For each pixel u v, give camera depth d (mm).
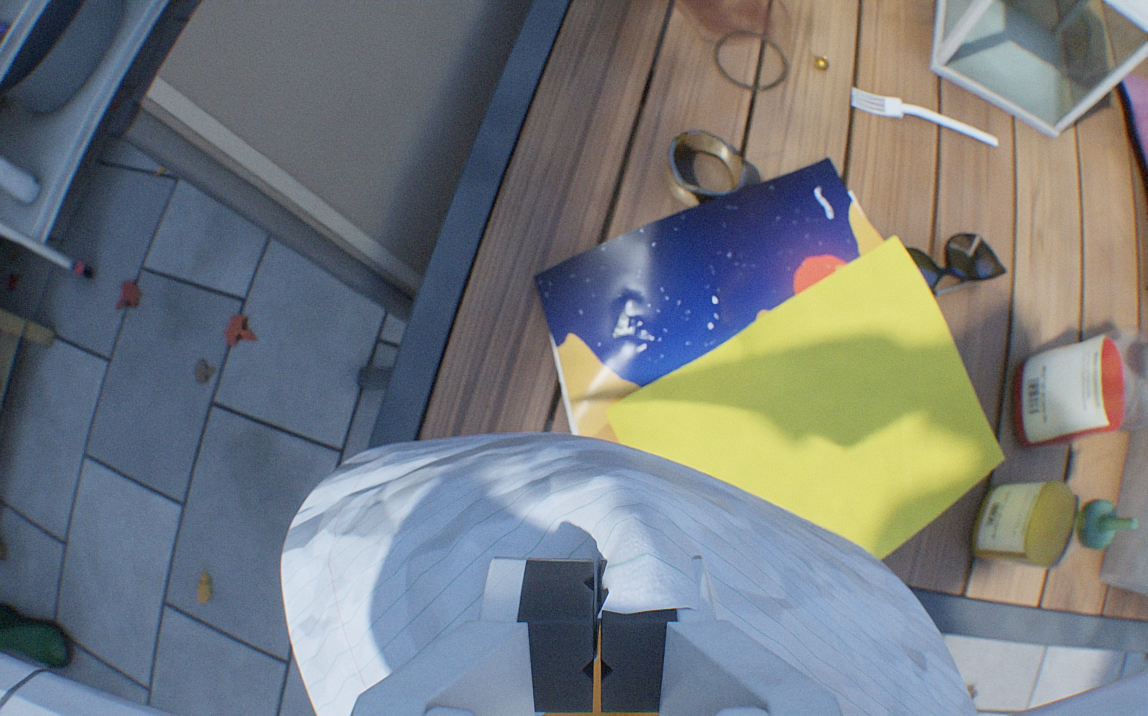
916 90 573
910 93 572
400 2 513
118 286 1299
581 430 500
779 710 62
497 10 639
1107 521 336
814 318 521
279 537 1190
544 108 564
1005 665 1120
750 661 71
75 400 1243
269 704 1117
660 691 85
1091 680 1098
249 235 1319
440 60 584
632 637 82
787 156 555
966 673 1121
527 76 571
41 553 1166
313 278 1297
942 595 477
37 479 1203
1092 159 563
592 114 563
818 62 566
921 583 480
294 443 1229
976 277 506
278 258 1307
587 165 552
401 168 574
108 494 1201
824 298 522
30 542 1171
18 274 1310
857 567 176
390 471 197
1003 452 501
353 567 154
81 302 1292
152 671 1131
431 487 158
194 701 1111
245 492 1208
